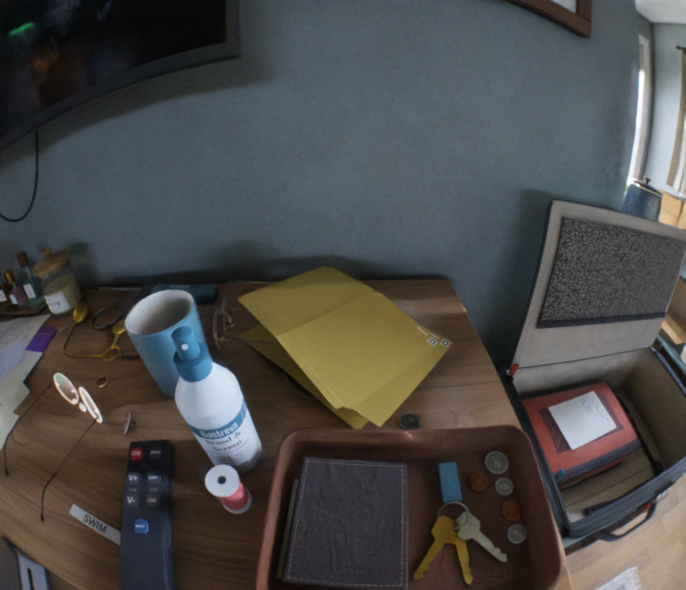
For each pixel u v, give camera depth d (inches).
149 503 7.54
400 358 13.06
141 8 6.58
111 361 13.93
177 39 7.86
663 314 17.65
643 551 20.09
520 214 18.91
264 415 11.94
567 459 16.24
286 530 7.69
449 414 11.82
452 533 7.52
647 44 39.31
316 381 11.70
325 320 14.16
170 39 7.80
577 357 19.64
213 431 7.92
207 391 7.58
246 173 17.41
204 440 8.20
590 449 16.34
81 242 19.11
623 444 16.02
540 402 20.57
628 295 16.62
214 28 7.83
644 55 42.41
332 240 20.08
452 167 17.33
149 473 8.48
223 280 21.57
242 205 18.55
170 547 6.74
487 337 25.10
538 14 10.82
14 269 19.84
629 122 13.87
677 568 13.14
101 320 16.88
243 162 17.02
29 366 12.54
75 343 14.89
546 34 11.58
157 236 19.39
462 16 11.81
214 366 8.08
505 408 11.79
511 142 16.16
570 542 10.67
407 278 21.75
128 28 7.02
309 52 13.48
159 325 13.03
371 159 17.16
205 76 13.79
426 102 15.14
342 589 5.96
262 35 12.69
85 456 9.12
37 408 10.46
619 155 15.55
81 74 7.73
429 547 7.34
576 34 11.02
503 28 11.91
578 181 17.18
